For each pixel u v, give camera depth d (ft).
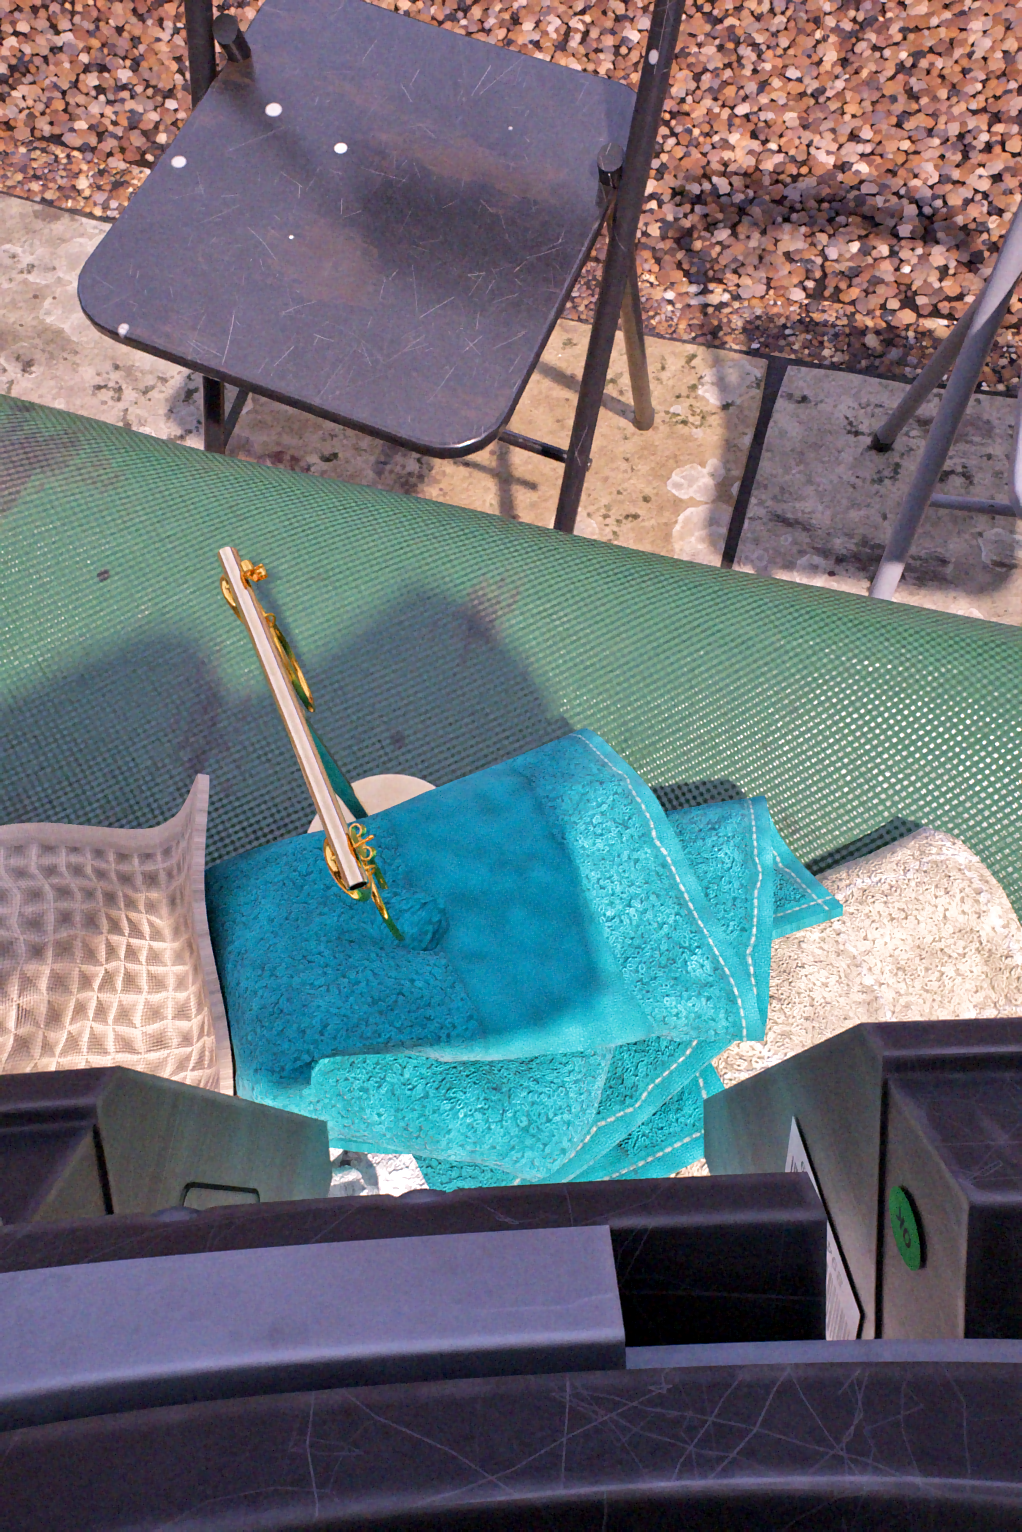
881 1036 0.275
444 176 2.697
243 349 2.533
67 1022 0.906
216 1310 0.190
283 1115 0.457
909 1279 0.264
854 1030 0.288
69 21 5.094
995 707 1.119
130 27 5.069
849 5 4.913
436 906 0.855
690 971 0.864
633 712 1.156
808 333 4.344
